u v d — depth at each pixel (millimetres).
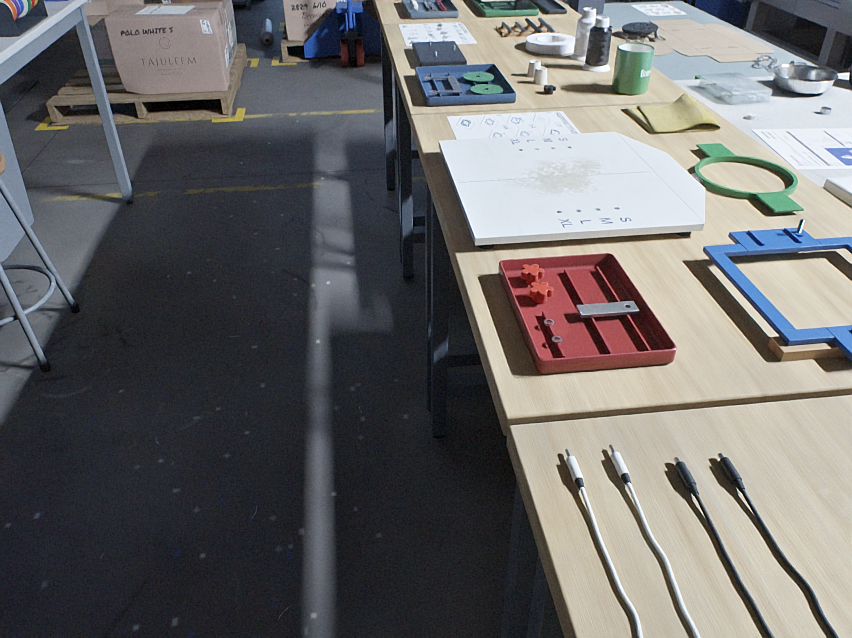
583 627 533
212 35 3959
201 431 1983
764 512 621
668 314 873
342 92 4520
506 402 741
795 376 773
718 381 767
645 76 1562
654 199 1087
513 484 1816
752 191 1164
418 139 1372
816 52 4928
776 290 916
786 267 964
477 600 1544
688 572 571
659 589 559
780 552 582
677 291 916
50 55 5312
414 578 1590
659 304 891
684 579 566
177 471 1860
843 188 1218
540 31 2002
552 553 587
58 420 2024
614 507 626
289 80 4744
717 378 771
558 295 905
